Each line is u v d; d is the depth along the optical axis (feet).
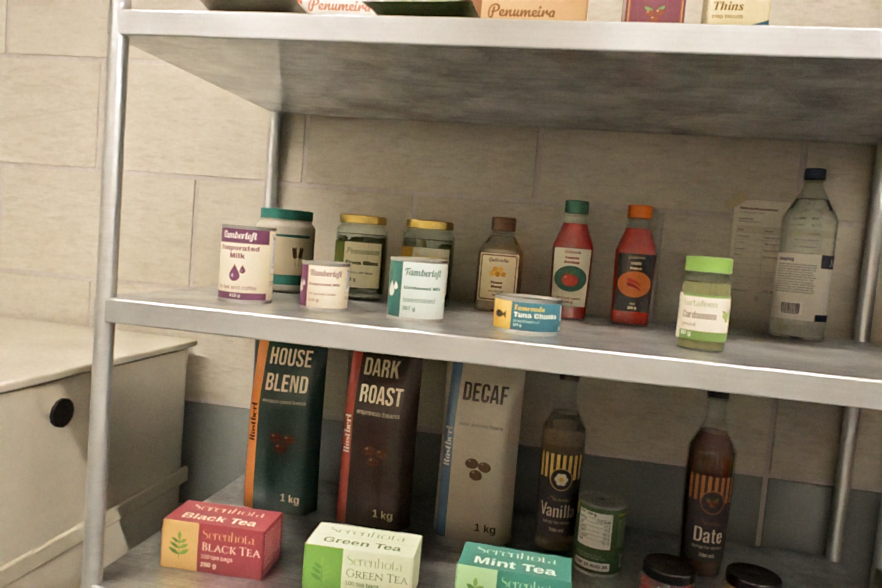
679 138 4.001
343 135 4.361
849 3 3.803
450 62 2.817
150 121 4.596
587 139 4.094
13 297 4.857
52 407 3.283
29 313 4.841
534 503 4.269
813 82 2.664
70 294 4.775
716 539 3.494
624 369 2.527
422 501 4.268
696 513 3.510
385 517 3.768
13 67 4.758
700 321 2.733
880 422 3.891
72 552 3.528
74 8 4.650
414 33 2.599
